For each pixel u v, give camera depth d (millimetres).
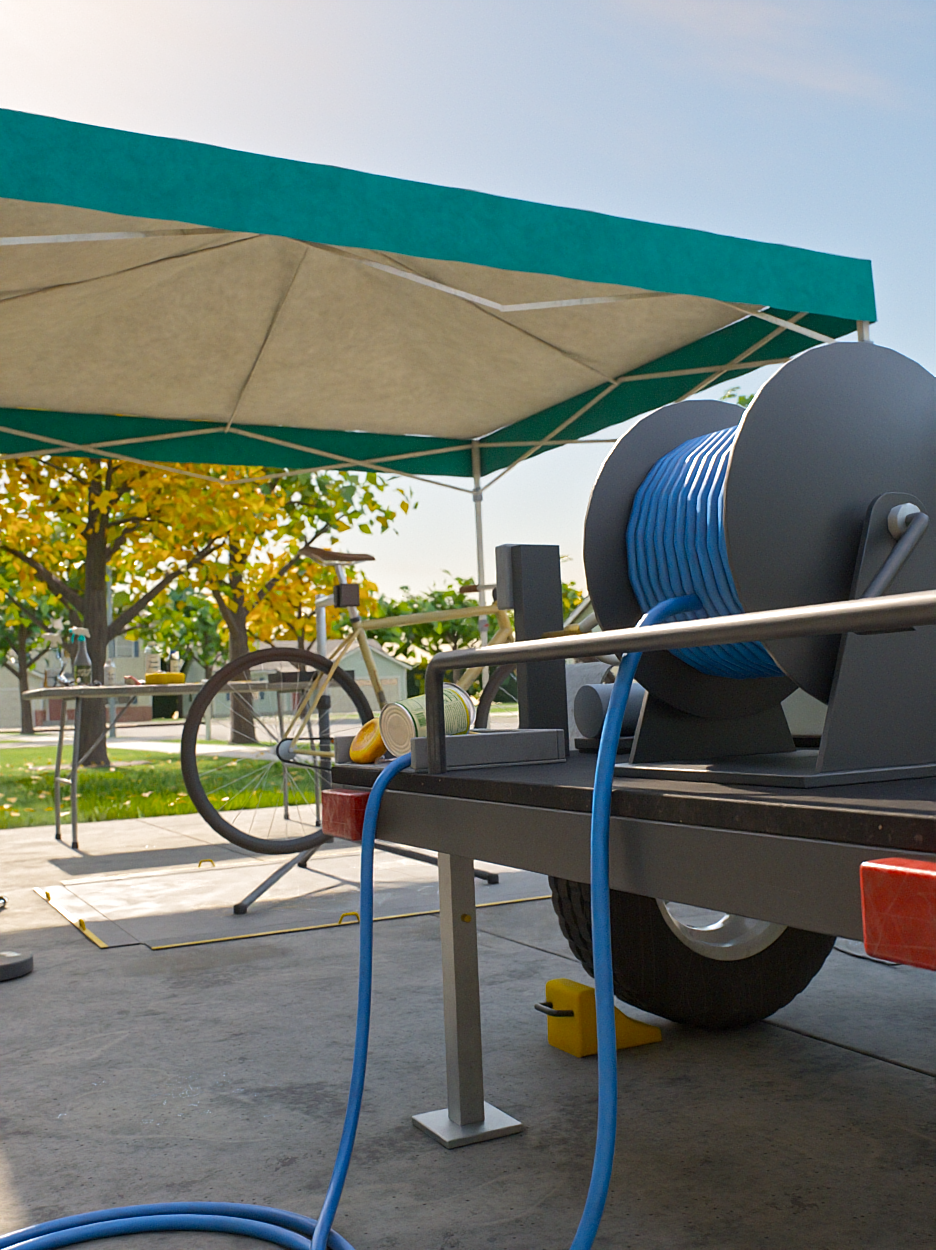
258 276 5344
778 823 936
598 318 5189
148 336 5529
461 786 1418
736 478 1095
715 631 1015
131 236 3184
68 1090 1972
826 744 1081
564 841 1215
